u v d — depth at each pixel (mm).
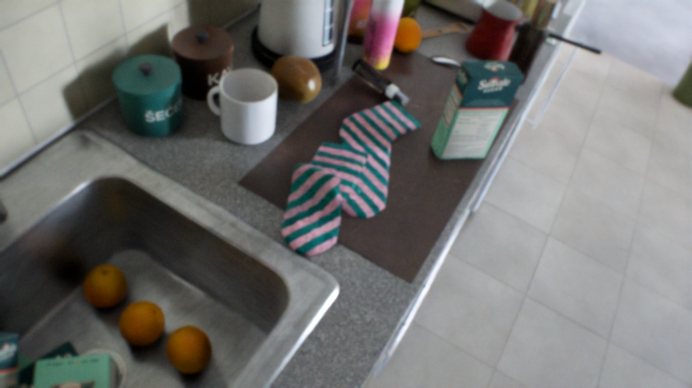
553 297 1814
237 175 772
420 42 1036
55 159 735
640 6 3623
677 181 2356
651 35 3335
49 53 683
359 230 739
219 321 797
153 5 815
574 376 1621
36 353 715
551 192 2166
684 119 2721
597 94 2728
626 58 3054
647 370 1671
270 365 588
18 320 704
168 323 781
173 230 756
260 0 1081
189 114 842
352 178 781
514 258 1903
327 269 689
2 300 663
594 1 3525
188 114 842
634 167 2369
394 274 700
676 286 1932
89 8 706
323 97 922
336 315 647
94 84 787
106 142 770
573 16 1422
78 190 710
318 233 715
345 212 756
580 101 2655
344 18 843
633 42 3215
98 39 749
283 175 785
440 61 1044
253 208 737
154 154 774
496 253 1906
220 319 799
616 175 2309
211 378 737
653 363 1692
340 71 981
